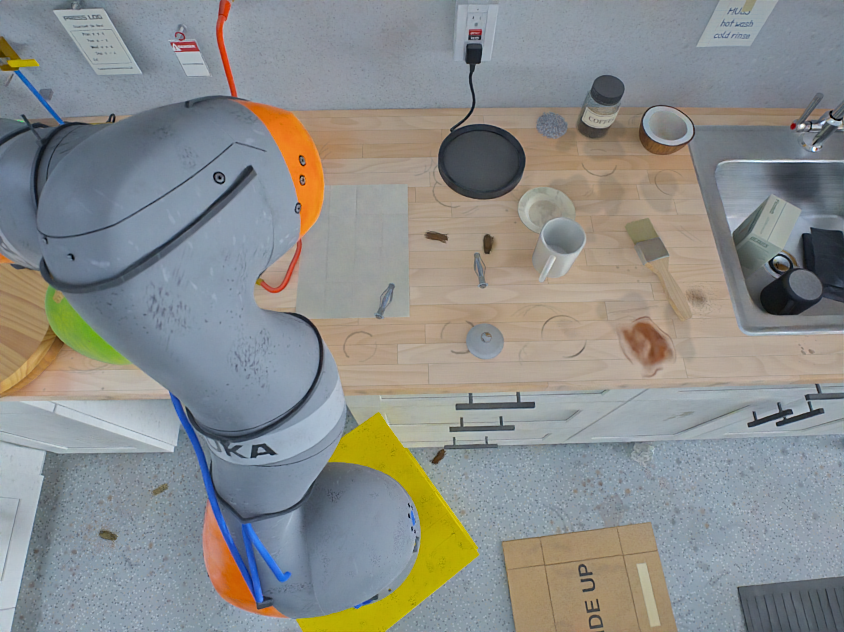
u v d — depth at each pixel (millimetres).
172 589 1581
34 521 1650
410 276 970
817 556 1627
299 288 959
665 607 1567
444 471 1725
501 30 953
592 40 976
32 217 405
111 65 975
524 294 958
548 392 1044
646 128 1038
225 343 357
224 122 338
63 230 288
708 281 971
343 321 934
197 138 318
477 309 945
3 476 1432
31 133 426
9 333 870
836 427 1535
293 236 391
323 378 452
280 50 981
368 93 1087
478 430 1227
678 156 1084
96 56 954
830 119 1023
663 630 1543
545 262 927
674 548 1637
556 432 1450
